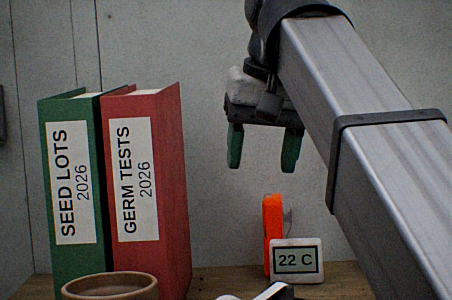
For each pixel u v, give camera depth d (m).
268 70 0.939
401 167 0.610
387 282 0.586
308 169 1.443
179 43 1.426
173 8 1.419
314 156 1.440
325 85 0.728
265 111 0.872
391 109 0.696
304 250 1.320
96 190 1.109
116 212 1.111
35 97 1.450
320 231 1.456
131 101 1.092
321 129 0.738
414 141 0.640
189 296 1.304
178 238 1.245
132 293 0.994
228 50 1.424
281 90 0.954
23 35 1.437
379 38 1.409
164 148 1.145
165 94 1.187
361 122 0.657
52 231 1.119
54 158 1.106
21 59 1.442
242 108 0.958
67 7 1.427
